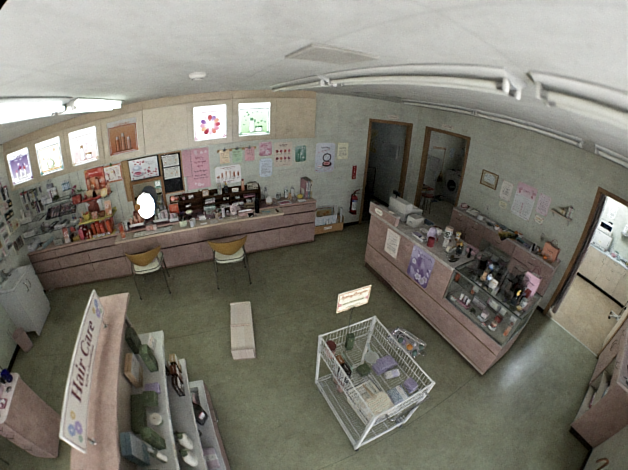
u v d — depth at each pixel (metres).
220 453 1.343
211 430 1.497
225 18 0.429
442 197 7.233
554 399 1.718
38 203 2.407
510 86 0.600
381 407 1.430
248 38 0.627
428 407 1.980
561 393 1.750
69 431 0.422
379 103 4.278
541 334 2.607
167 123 2.873
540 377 2.025
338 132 4.244
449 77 0.771
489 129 3.399
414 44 0.586
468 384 2.150
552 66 0.362
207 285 3.425
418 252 2.908
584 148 1.977
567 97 0.411
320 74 1.563
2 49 0.141
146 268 2.909
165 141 2.974
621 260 2.876
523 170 3.029
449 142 6.551
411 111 4.632
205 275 3.615
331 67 1.230
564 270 2.603
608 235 3.080
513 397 1.896
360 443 1.515
